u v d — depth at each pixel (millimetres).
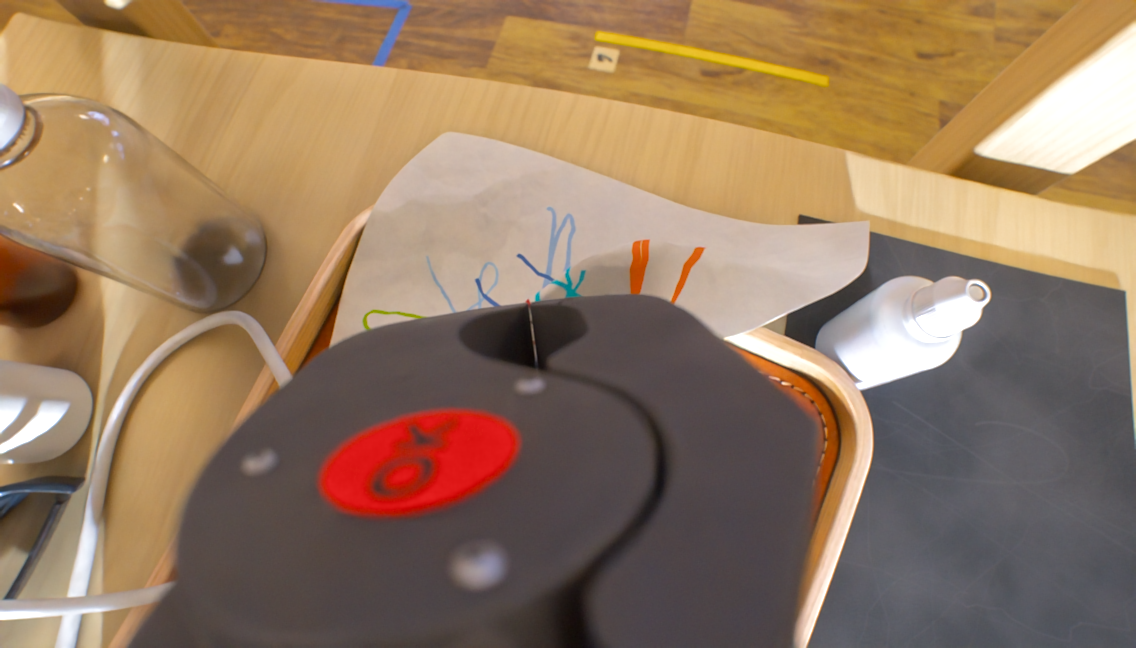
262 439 54
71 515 232
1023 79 245
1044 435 228
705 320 150
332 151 279
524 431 51
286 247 265
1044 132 248
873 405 234
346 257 236
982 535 218
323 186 274
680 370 61
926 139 961
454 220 234
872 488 225
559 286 172
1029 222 258
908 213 261
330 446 51
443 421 54
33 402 216
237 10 1097
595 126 278
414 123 282
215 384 247
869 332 189
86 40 308
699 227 249
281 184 275
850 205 263
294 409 61
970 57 1011
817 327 244
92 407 246
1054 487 222
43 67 304
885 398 235
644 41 1032
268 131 285
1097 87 219
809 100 987
